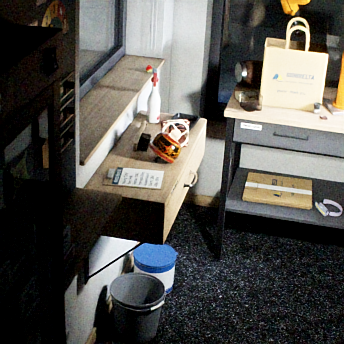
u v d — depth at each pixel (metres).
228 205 3.767
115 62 3.668
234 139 3.555
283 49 3.434
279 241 4.084
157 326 3.278
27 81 1.011
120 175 2.857
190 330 3.340
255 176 4.033
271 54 3.454
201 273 3.762
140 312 3.127
